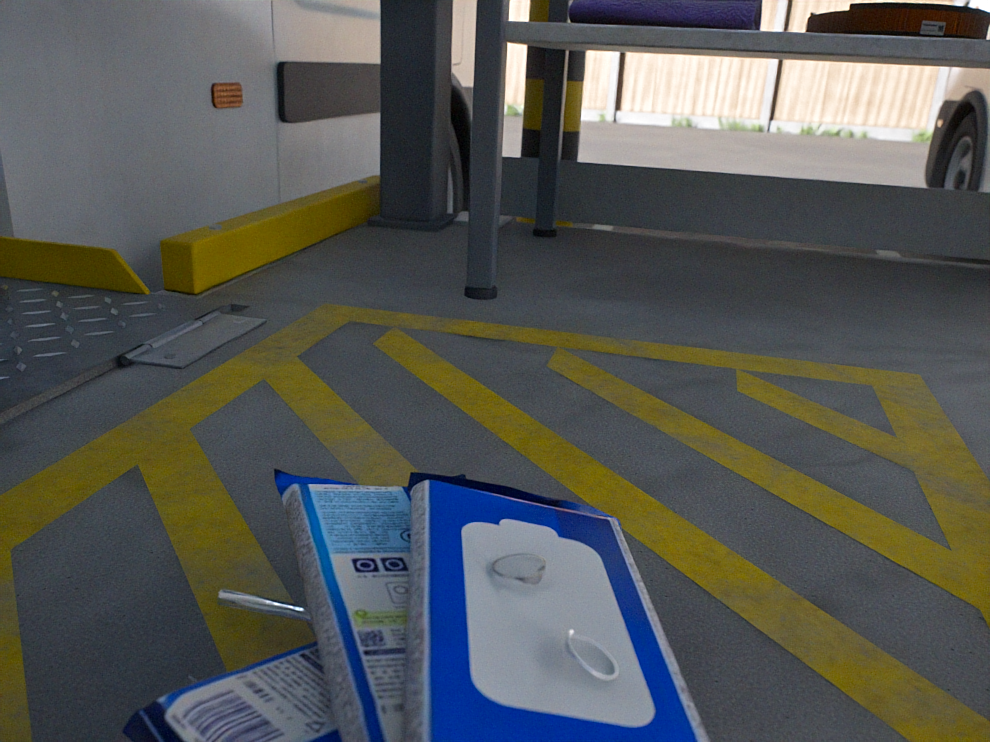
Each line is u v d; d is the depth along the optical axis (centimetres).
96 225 114.8
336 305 92.8
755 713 36.8
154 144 124.6
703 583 45.9
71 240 110.6
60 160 106.9
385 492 38.4
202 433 60.7
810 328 93.1
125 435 59.7
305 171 172.7
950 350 87.9
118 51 114.6
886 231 131.1
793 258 128.0
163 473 54.7
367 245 122.6
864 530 52.0
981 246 128.5
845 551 49.7
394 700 25.9
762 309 99.6
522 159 141.4
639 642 28.2
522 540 32.7
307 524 34.8
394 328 86.0
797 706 37.3
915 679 39.3
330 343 80.7
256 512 50.8
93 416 62.6
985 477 59.8
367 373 73.6
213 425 62.1
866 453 62.8
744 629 42.3
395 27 126.1
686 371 78.0
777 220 134.5
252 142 151.2
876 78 1185.7
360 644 28.1
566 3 122.4
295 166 168.2
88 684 36.6
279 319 87.1
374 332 84.5
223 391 68.2
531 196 143.1
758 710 37.0
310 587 31.5
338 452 58.8
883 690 38.5
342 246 121.2
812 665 39.9
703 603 44.2
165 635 39.8
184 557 45.9
